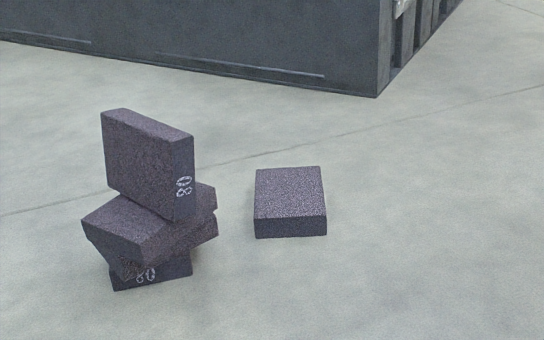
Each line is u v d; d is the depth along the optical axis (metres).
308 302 0.546
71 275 0.602
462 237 0.612
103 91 0.999
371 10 0.847
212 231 0.589
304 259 0.597
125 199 0.573
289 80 0.965
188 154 0.516
